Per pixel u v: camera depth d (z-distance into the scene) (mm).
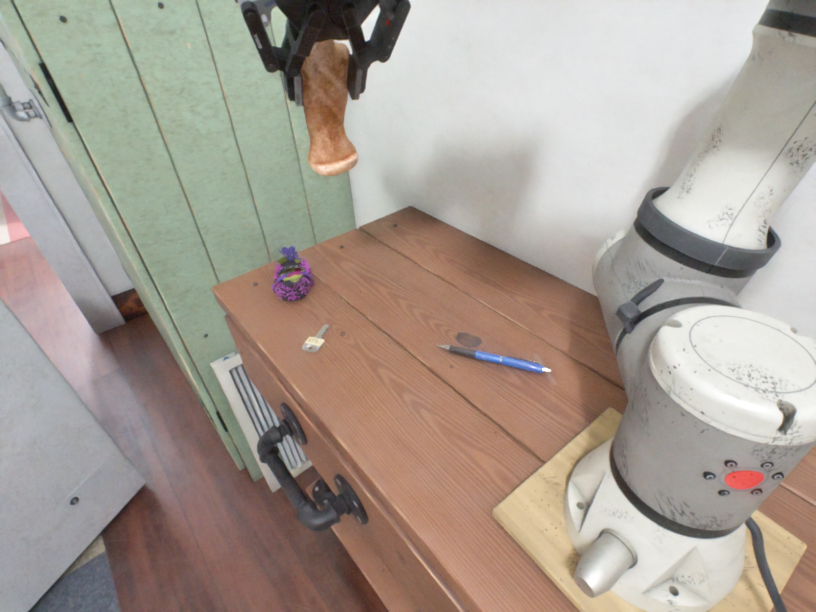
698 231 292
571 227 615
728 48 400
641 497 287
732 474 234
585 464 362
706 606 303
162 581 1093
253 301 648
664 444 254
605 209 563
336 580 1081
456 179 754
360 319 606
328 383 515
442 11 627
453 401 487
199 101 756
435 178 795
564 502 378
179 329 921
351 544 950
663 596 304
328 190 1008
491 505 392
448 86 678
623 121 499
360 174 990
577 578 296
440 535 374
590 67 502
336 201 1036
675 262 302
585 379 506
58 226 1602
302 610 1033
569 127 553
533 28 534
